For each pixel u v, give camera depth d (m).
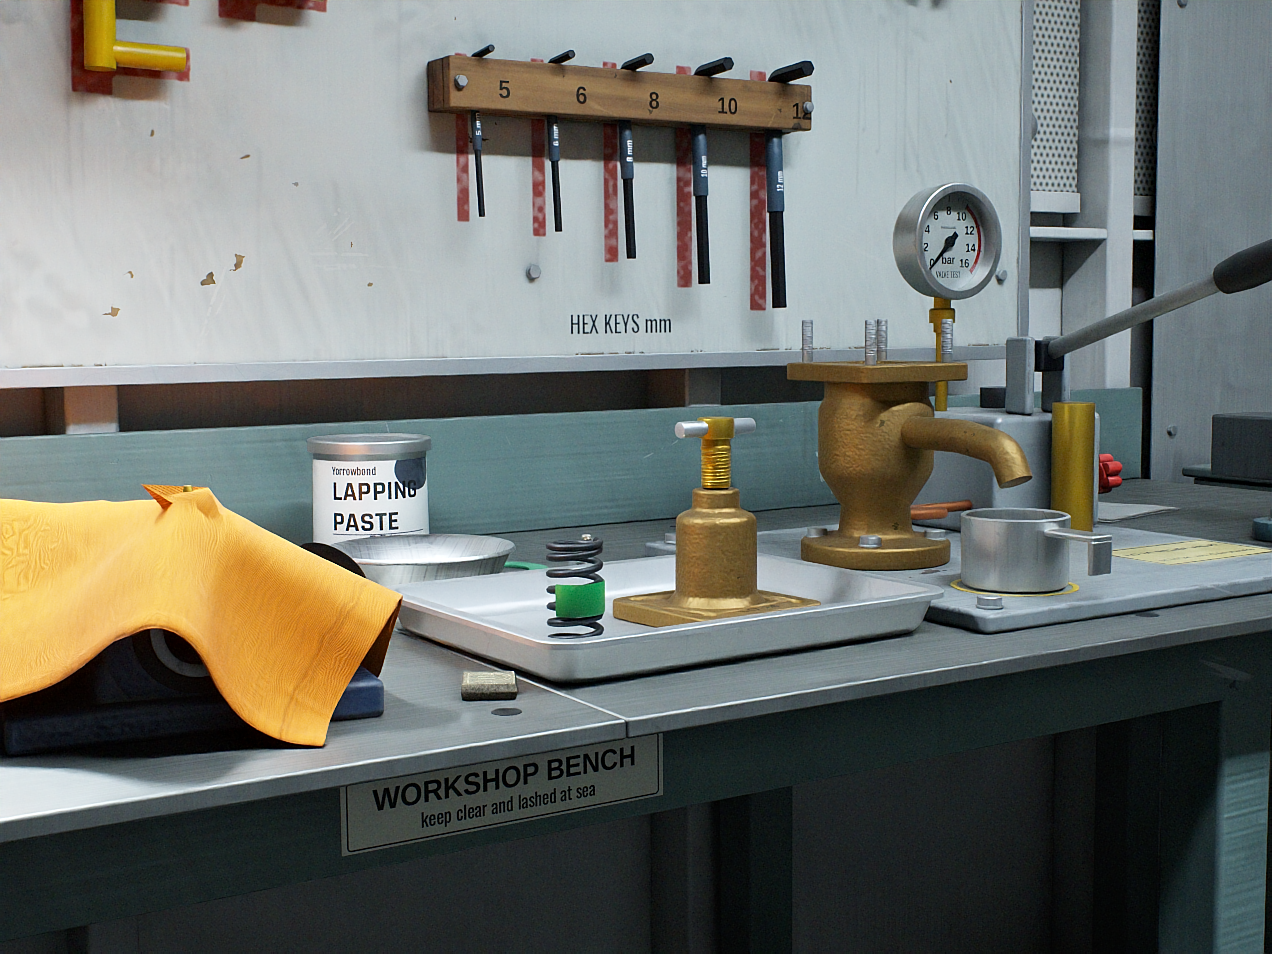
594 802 0.807
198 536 0.729
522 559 1.261
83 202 1.185
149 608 0.688
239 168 1.243
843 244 1.556
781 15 1.498
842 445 1.129
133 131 1.200
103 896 0.683
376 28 1.293
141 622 0.682
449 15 1.325
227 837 0.709
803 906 1.728
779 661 0.888
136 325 1.212
